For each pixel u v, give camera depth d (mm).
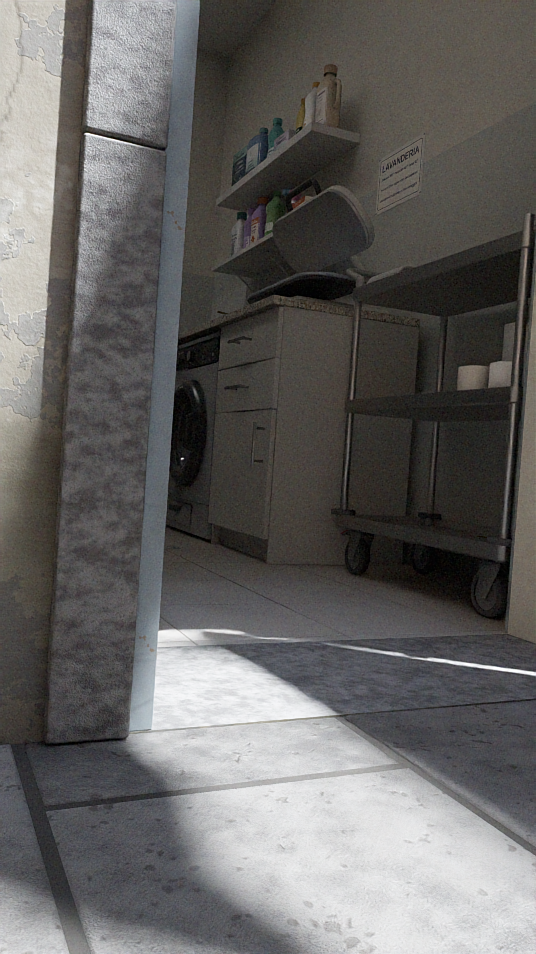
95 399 892
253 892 623
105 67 877
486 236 2522
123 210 894
